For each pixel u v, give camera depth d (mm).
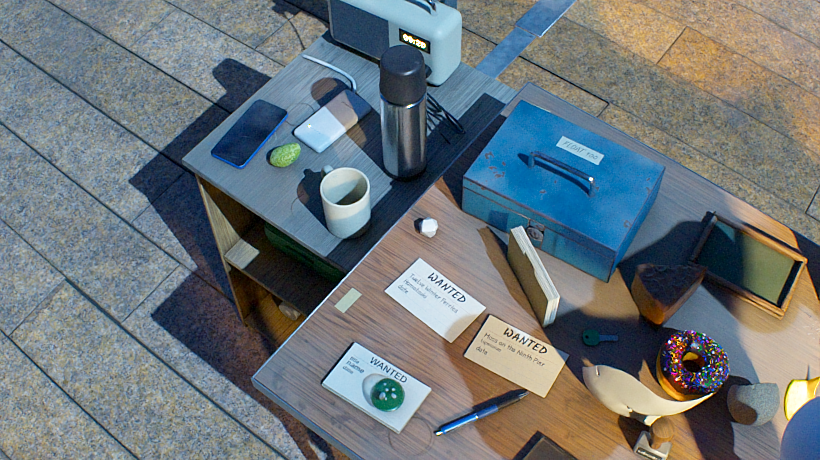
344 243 1578
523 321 1353
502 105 1749
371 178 1655
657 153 1527
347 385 1290
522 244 1337
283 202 1628
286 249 1884
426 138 1597
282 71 1807
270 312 2167
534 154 1371
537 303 1336
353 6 1711
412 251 1424
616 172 1392
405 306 1367
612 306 1364
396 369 1303
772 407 1199
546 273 1309
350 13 1729
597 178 1386
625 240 1345
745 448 1230
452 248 1426
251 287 2112
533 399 1283
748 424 1217
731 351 1317
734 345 1322
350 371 1302
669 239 1430
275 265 1924
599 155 1410
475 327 1349
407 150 1578
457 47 1725
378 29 1717
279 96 1770
